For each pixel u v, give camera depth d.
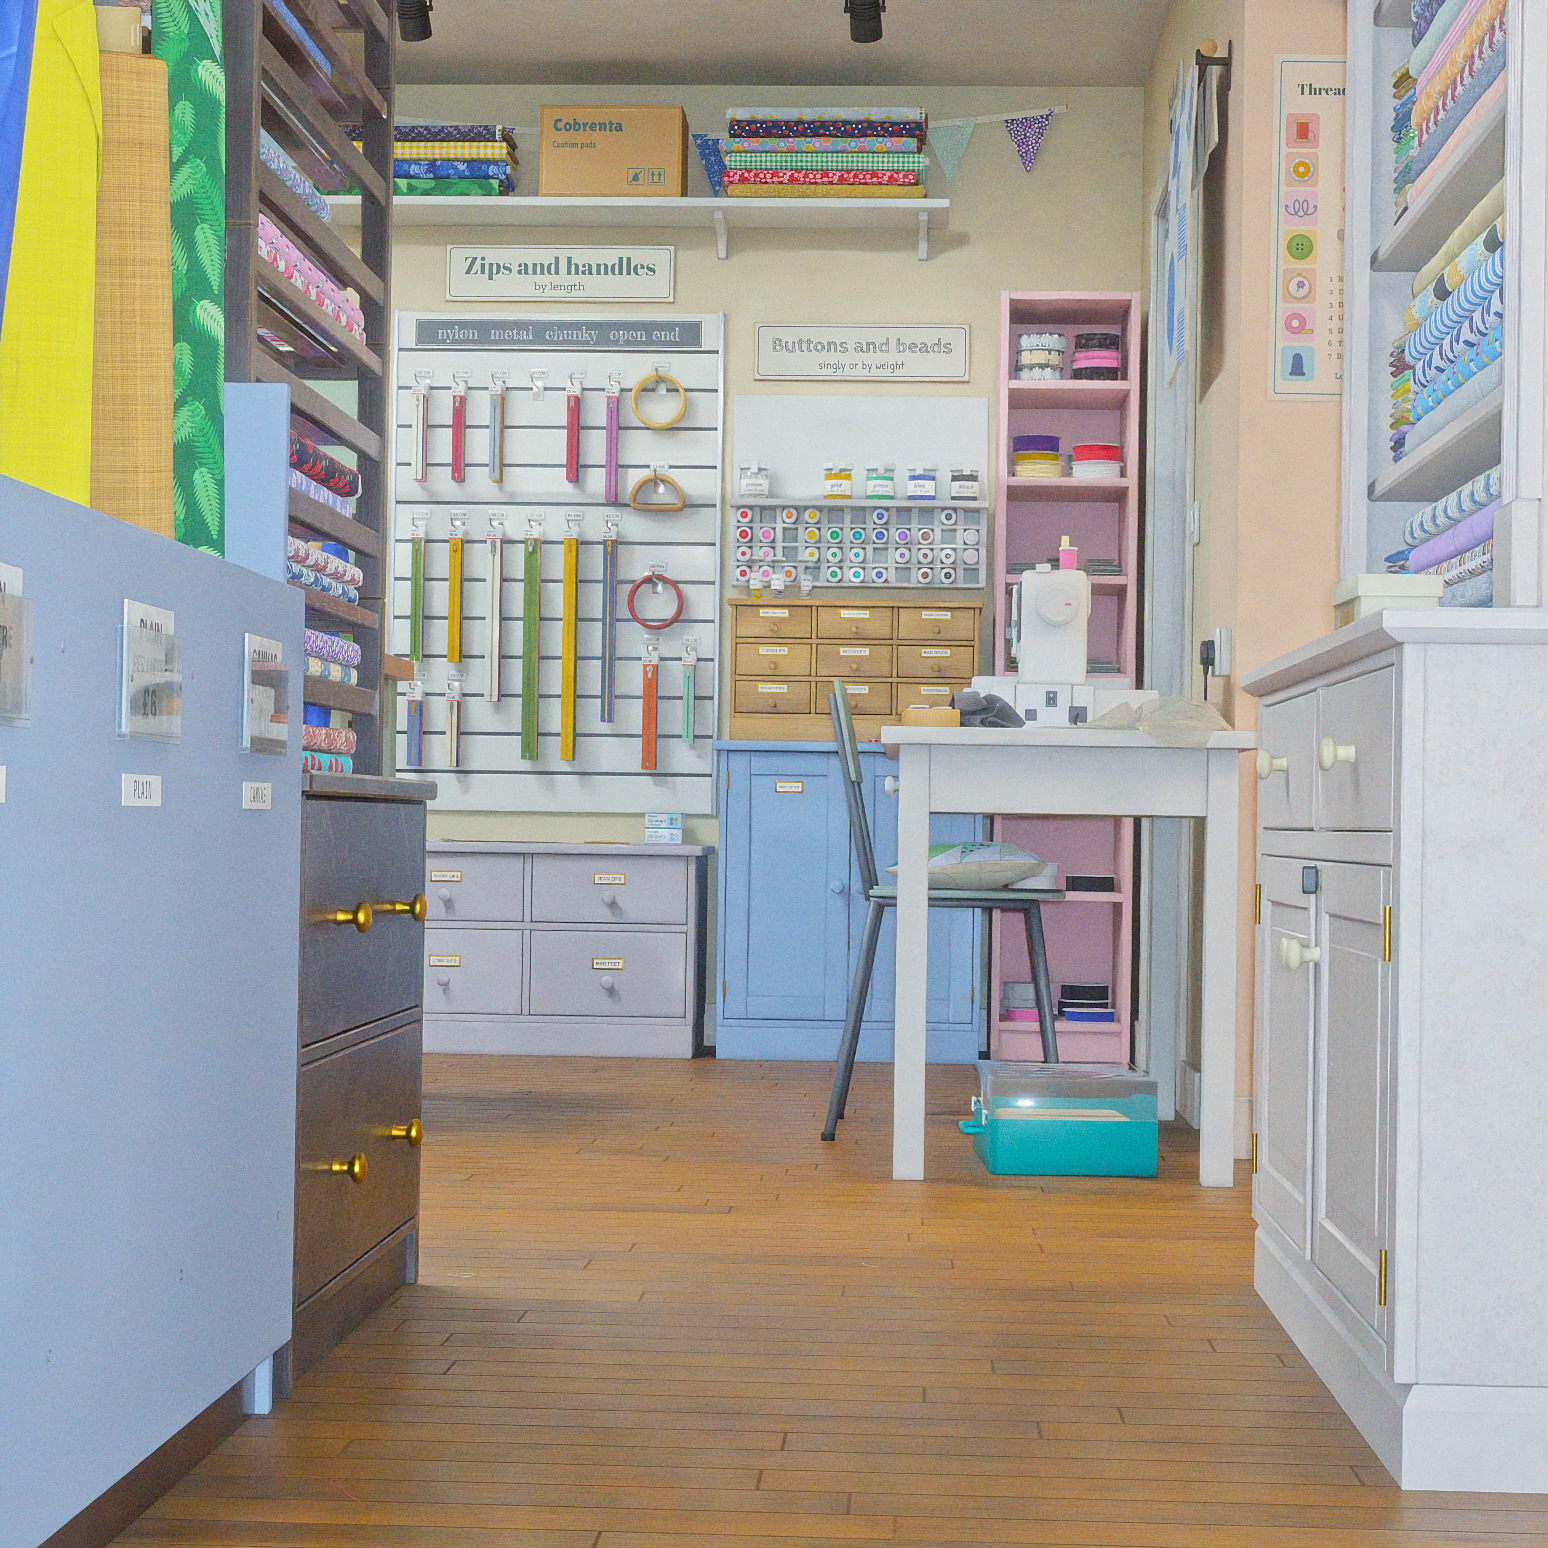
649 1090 6.351
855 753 5.629
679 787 7.657
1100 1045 7.244
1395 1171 2.633
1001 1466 2.676
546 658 7.690
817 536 7.544
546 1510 2.477
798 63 7.464
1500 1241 2.619
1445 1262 2.621
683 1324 3.404
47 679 2.031
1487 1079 2.622
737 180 7.437
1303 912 3.334
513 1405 2.918
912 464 7.540
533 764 7.677
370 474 3.684
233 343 2.941
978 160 7.662
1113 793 4.817
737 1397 2.977
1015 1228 4.262
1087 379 7.444
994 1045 7.242
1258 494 5.225
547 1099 6.110
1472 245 3.061
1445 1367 2.620
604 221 7.638
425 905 3.484
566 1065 6.962
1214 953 4.798
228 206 2.944
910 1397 2.991
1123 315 7.485
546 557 7.684
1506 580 2.649
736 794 7.224
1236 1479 2.637
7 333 2.267
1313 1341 3.191
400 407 7.710
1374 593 2.914
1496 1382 2.617
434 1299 3.552
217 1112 2.549
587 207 7.466
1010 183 7.657
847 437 7.656
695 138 7.668
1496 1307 2.618
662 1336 3.322
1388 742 2.708
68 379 2.279
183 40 2.847
